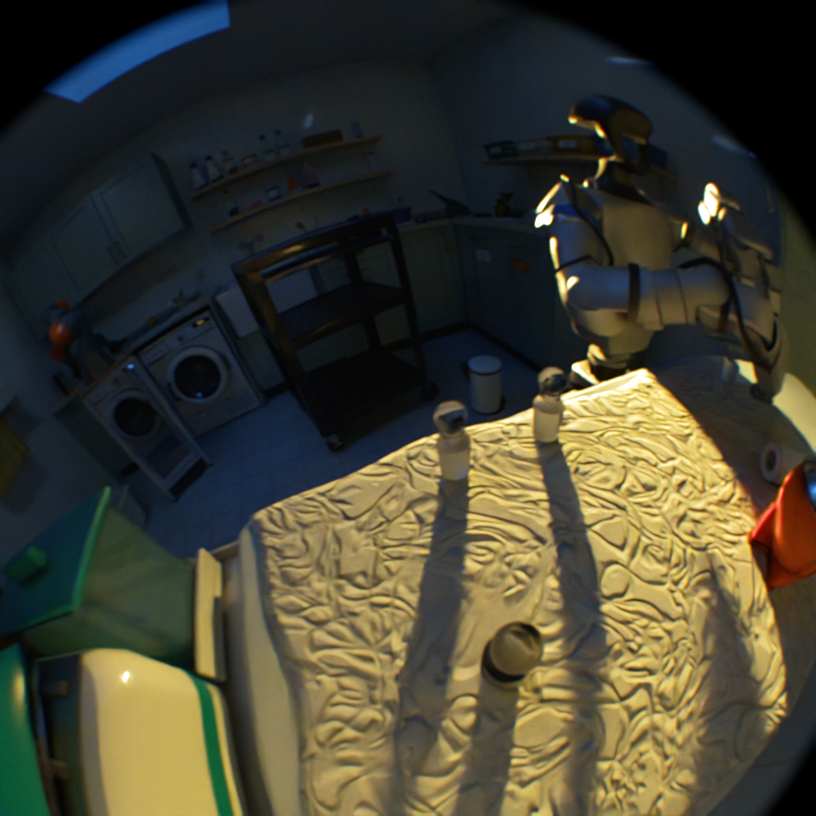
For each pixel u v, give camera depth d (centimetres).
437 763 14.0
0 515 101.3
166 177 110.9
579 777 10.5
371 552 24.5
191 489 189.5
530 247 114.4
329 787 14.1
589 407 27.6
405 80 92.0
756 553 12.3
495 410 158.5
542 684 15.2
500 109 82.6
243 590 25.4
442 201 185.9
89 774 8.2
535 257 115.0
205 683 20.7
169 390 185.4
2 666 9.3
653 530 18.2
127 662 14.9
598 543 19.4
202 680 20.7
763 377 12.5
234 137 112.4
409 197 180.5
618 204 21.5
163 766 11.6
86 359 116.0
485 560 21.5
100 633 15.9
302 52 50.4
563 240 24.5
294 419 204.3
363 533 25.7
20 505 119.6
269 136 119.8
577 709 13.4
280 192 151.2
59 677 12.4
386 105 112.6
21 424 128.6
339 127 125.1
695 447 20.6
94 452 202.0
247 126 107.9
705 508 17.0
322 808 13.2
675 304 16.0
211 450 211.6
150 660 17.4
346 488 29.3
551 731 13.2
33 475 135.7
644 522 18.9
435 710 16.2
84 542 15.9
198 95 66.4
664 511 18.6
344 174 157.8
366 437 173.1
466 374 150.4
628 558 17.9
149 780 10.1
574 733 12.5
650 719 10.8
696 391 24.4
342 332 203.6
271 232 180.8
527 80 46.3
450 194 181.4
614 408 26.6
